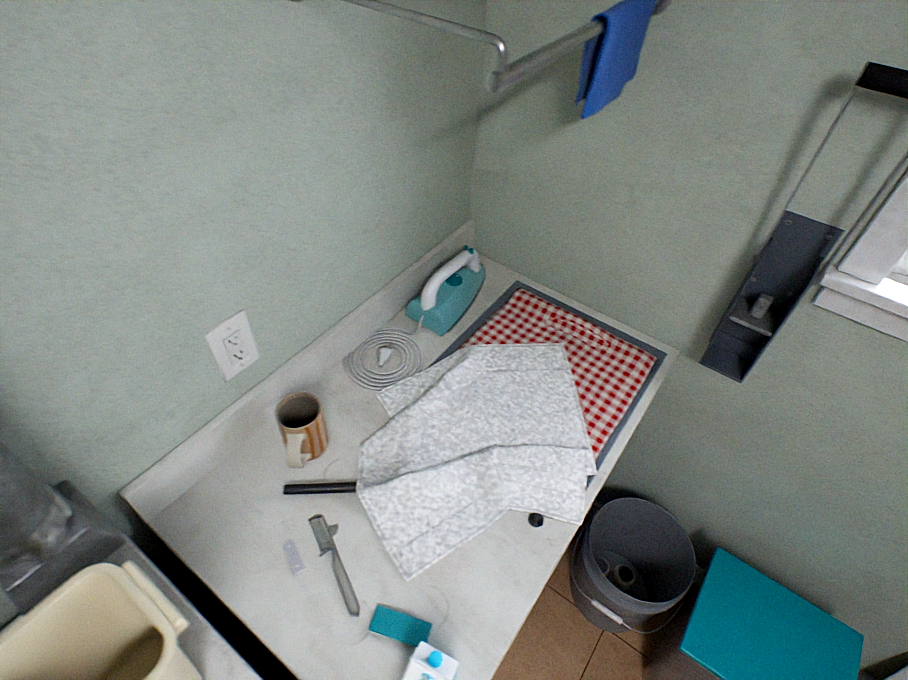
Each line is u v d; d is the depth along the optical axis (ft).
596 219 4.008
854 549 4.330
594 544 5.917
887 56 2.527
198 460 3.178
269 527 3.088
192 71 2.159
